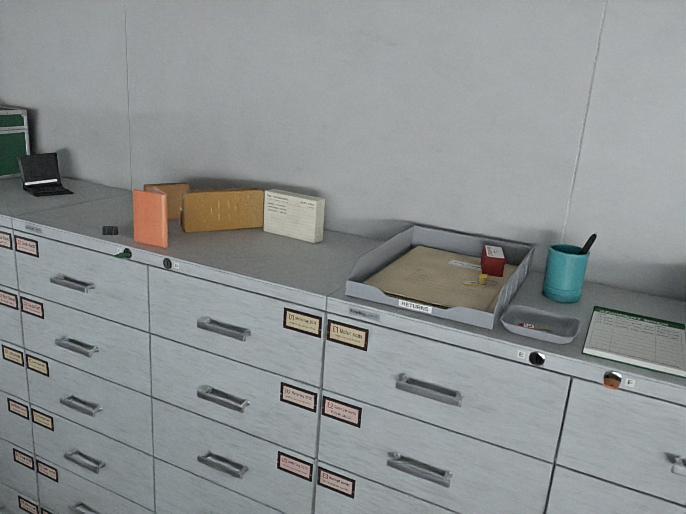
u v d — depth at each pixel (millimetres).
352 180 1493
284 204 1449
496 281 1201
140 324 1357
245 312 1211
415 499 1132
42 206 1586
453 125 1348
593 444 954
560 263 1146
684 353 954
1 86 1989
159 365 1361
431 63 1337
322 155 1514
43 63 1877
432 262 1283
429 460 1098
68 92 1858
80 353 1429
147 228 1325
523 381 981
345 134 1472
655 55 1144
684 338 1011
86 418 1528
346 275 1230
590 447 957
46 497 1698
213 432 1333
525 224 1328
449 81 1329
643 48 1150
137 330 1366
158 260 1285
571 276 1146
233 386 1273
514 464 1023
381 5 1357
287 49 1488
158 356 1355
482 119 1316
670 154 1172
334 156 1499
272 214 1474
